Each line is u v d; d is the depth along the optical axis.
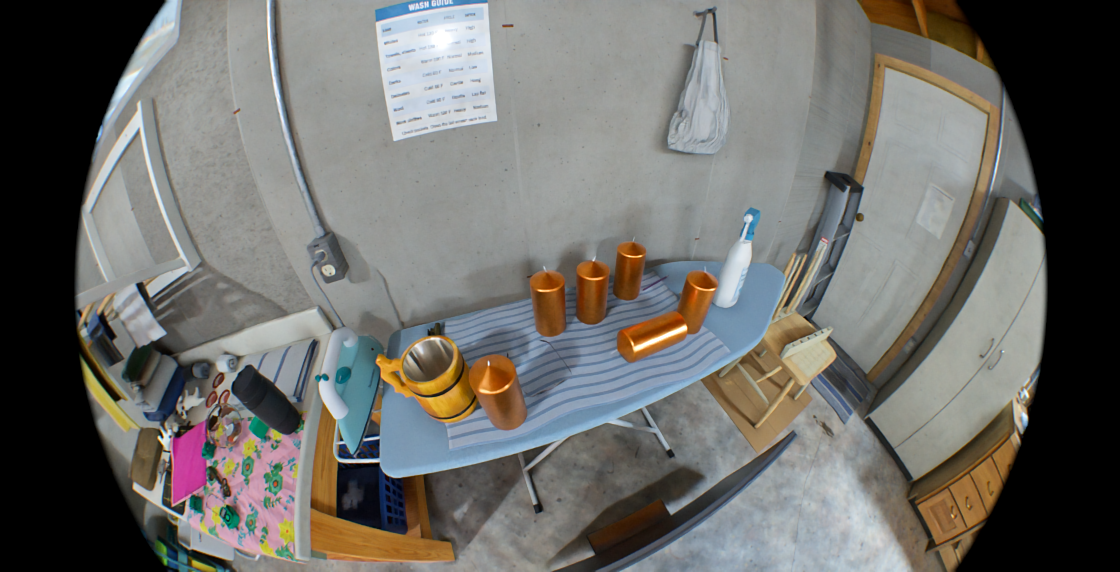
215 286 0.379
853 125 0.872
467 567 0.726
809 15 0.444
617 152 0.628
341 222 0.488
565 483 1.054
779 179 0.890
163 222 0.199
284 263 0.467
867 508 0.550
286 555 0.164
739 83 0.590
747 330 0.576
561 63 0.462
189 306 0.340
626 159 0.646
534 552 0.803
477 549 0.798
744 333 0.570
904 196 0.773
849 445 0.886
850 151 0.992
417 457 0.378
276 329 0.519
